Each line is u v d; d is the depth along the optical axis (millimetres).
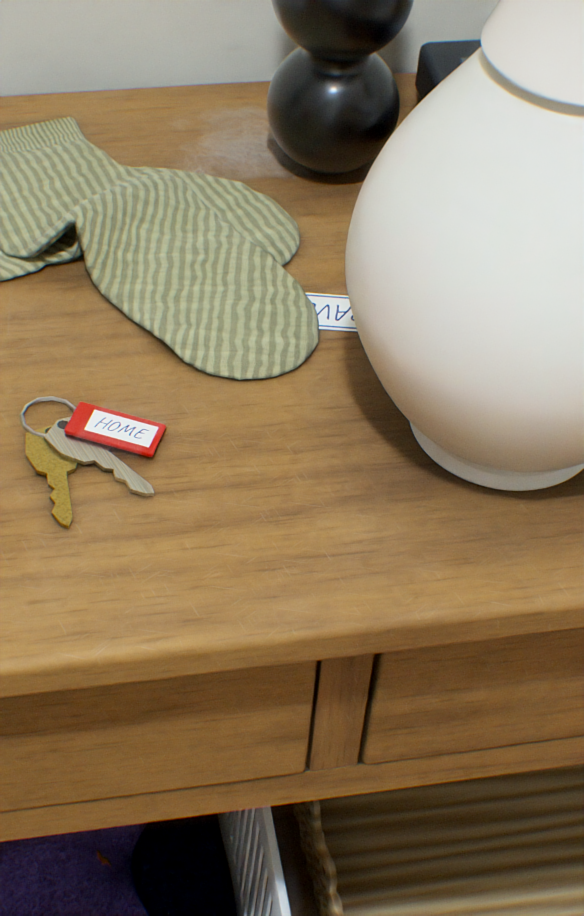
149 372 654
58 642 549
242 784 681
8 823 670
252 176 760
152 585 570
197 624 558
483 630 577
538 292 504
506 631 580
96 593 566
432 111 530
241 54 842
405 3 682
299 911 1146
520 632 583
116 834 1125
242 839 1096
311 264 712
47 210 717
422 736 674
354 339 676
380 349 556
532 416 533
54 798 657
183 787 670
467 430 555
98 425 620
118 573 573
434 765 700
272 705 633
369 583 576
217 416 636
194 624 558
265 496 605
